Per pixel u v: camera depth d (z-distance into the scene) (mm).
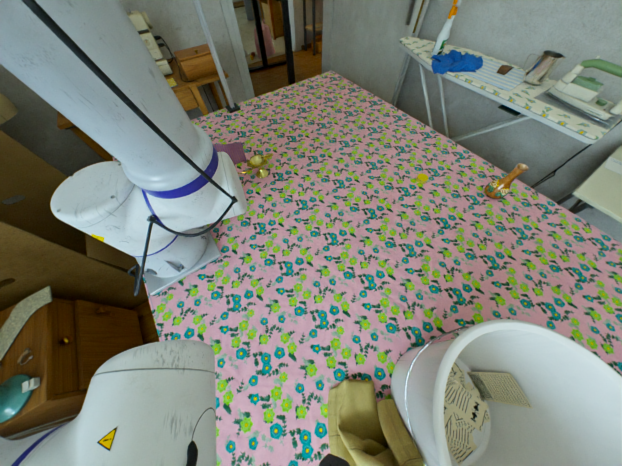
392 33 1401
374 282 576
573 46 916
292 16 2957
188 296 565
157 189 338
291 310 542
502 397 390
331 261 611
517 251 616
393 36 1406
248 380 464
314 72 2895
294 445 407
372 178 784
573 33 899
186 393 162
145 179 329
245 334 514
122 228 405
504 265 594
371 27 1510
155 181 330
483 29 1135
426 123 1686
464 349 430
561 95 836
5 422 571
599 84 754
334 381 461
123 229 408
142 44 229
